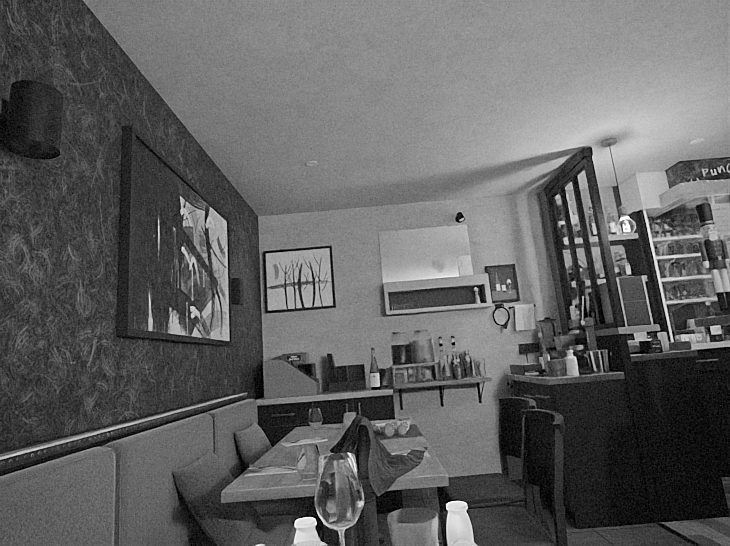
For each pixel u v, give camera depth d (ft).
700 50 7.565
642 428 9.600
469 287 13.402
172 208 7.473
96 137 5.639
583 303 10.799
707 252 7.208
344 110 8.536
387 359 13.102
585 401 9.746
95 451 4.280
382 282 13.554
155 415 6.088
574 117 9.496
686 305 13.122
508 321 13.090
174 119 8.148
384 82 7.768
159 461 5.355
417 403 12.834
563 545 5.056
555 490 5.158
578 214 11.497
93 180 5.500
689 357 9.857
